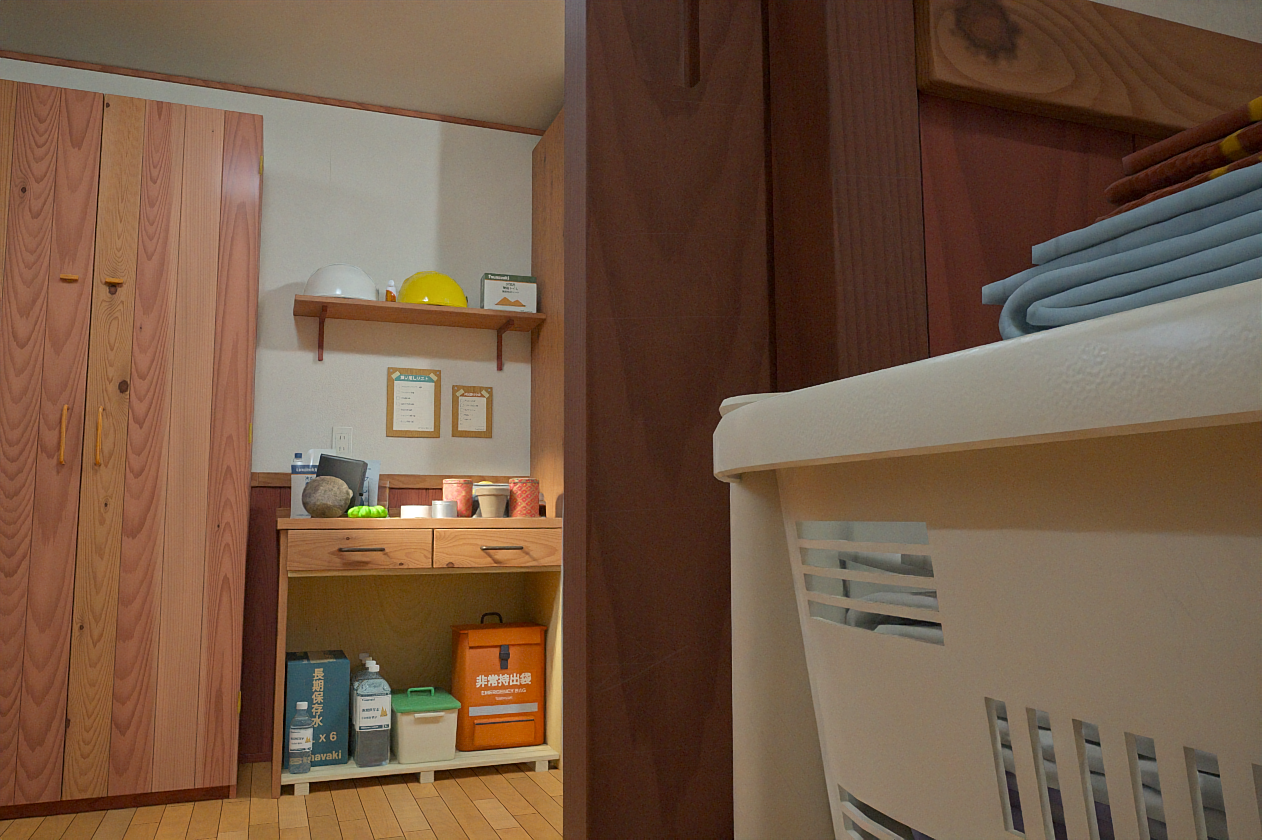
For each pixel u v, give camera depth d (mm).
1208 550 115
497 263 3788
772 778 247
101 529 2766
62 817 2653
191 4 2969
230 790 2830
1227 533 113
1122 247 236
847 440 158
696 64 400
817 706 218
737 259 393
